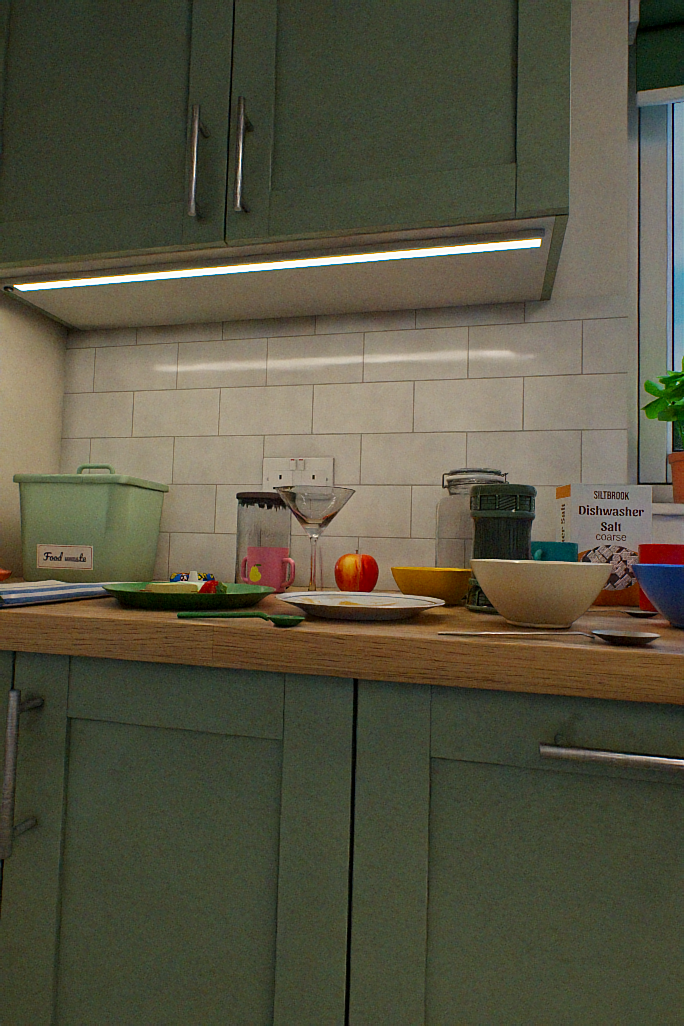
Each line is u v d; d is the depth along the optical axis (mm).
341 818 594
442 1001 569
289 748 610
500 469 1136
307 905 596
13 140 1071
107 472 1335
